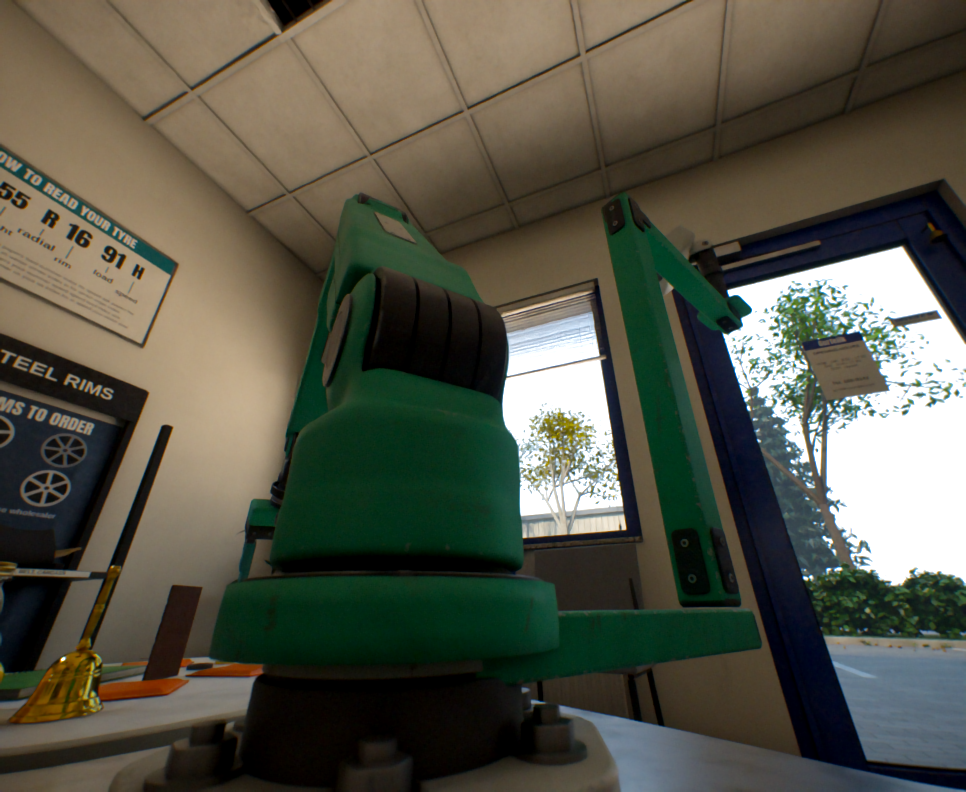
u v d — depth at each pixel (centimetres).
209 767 12.5
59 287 170.7
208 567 204.8
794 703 141.4
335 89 204.9
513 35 186.4
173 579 189.9
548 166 241.5
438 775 12.3
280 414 262.6
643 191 250.4
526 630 14.1
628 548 158.9
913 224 188.4
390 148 230.0
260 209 264.0
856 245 194.3
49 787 25.6
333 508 15.1
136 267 198.6
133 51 192.0
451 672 13.7
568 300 246.8
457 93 205.7
